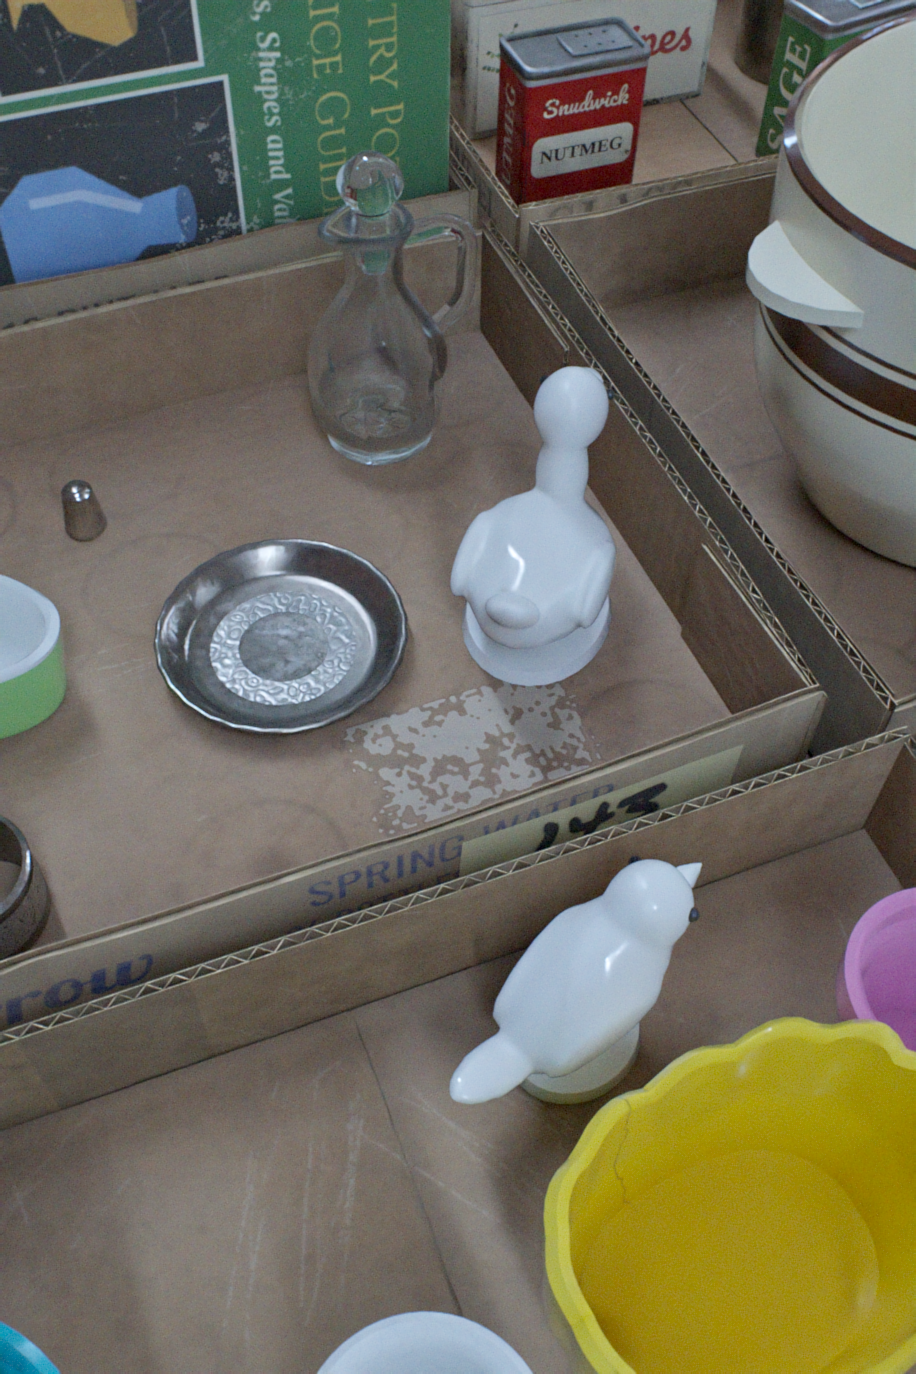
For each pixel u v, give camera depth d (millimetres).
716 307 631
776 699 421
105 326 540
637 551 528
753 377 600
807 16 628
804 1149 372
